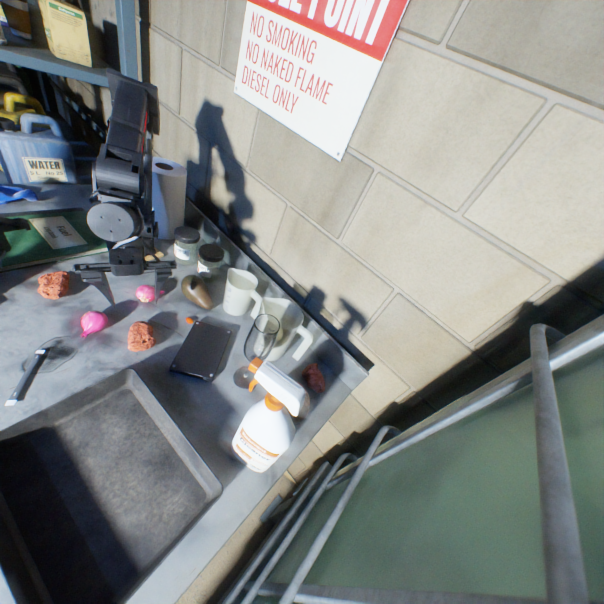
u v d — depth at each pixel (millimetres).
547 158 389
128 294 663
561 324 441
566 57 348
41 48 813
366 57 489
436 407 647
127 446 444
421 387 655
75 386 480
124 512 388
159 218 811
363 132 543
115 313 612
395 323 642
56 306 571
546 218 411
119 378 488
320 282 753
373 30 468
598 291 401
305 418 607
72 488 385
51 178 954
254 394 601
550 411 215
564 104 365
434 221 513
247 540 1066
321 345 732
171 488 427
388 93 491
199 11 708
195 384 566
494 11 375
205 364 590
